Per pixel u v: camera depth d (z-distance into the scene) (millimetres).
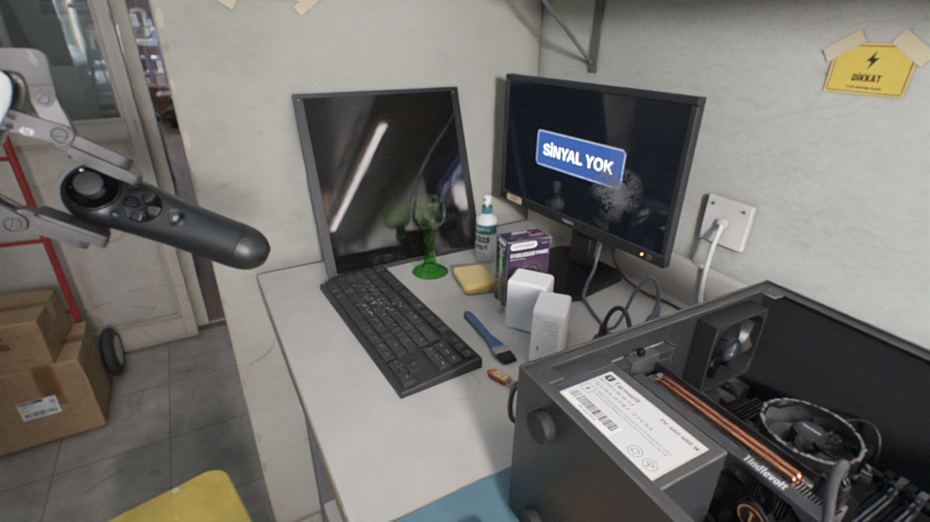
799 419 519
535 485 449
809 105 673
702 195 846
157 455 1620
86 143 299
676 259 894
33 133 280
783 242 742
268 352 1096
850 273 671
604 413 403
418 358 718
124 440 1677
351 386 682
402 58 985
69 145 295
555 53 1096
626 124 790
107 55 1705
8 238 1790
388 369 699
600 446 348
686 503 369
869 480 508
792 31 673
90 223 324
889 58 586
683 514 304
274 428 1184
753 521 401
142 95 1854
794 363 576
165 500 952
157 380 1962
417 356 723
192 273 2198
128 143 1856
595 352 475
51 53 1759
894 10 575
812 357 556
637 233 823
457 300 902
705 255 865
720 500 438
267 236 992
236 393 1898
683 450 368
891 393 493
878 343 495
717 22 761
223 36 822
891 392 493
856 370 518
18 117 275
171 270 2084
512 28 1079
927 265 597
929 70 559
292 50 882
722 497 435
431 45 1004
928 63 558
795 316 564
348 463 562
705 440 378
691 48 808
